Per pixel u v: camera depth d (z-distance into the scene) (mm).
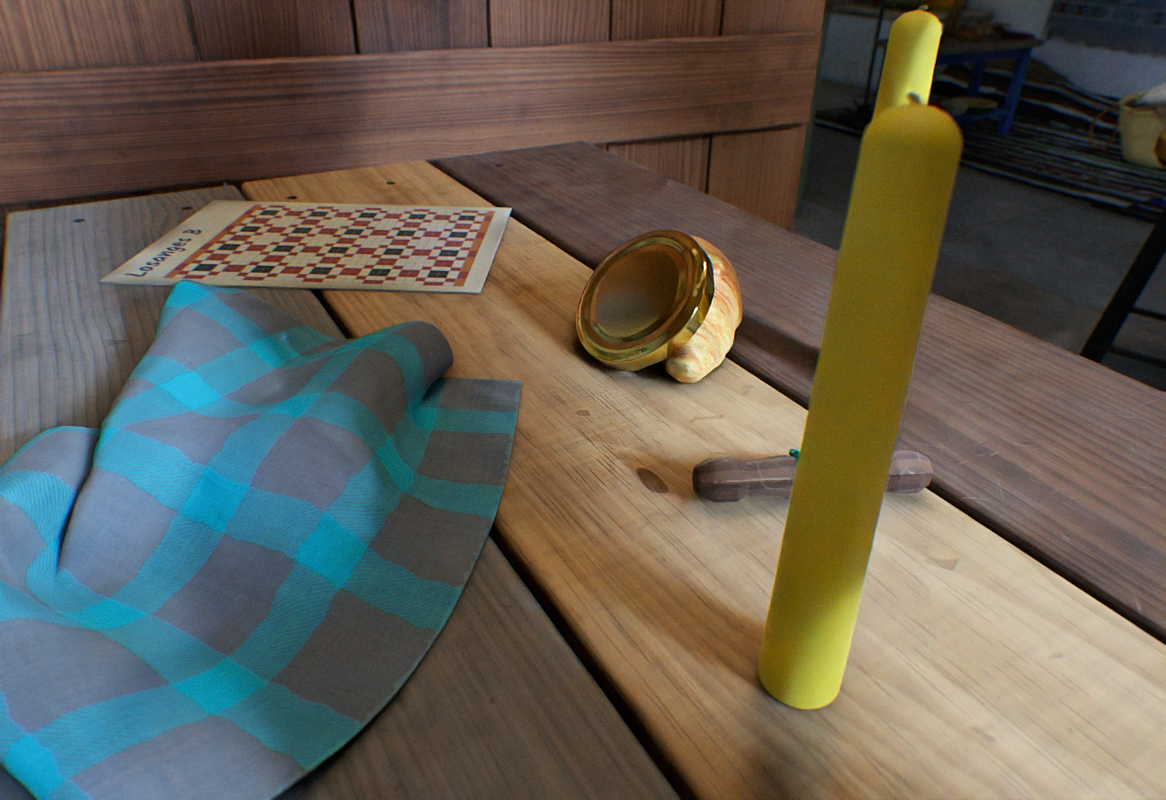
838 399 173
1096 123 4294
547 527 280
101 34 729
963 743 209
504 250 507
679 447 322
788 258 501
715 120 1013
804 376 373
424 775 199
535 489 298
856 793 196
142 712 201
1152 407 353
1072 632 241
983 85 4819
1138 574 263
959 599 252
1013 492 300
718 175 1070
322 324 414
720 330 370
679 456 317
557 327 414
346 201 587
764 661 220
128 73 738
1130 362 2081
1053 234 2917
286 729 206
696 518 285
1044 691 223
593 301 389
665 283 365
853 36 5318
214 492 268
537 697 219
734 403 352
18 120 721
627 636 238
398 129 859
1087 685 225
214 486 269
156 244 505
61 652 206
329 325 413
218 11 757
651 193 613
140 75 743
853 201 158
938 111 148
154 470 265
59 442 275
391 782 198
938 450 323
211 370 329
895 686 224
